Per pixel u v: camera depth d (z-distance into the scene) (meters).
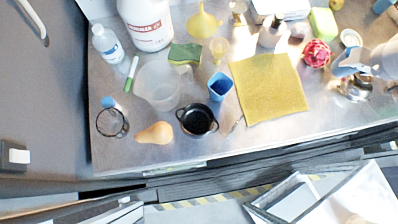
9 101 0.365
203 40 0.808
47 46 0.539
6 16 0.361
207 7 0.846
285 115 0.744
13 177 0.347
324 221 0.767
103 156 0.702
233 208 1.567
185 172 1.616
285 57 0.792
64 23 0.681
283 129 0.732
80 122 0.745
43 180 0.424
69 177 0.600
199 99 0.753
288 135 0.727
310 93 0.765
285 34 0.822
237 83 0.763
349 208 0.778
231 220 1.545
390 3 0.773
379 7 0.827
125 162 0.699
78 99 0.755
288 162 1.645
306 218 0.771
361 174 0.811
